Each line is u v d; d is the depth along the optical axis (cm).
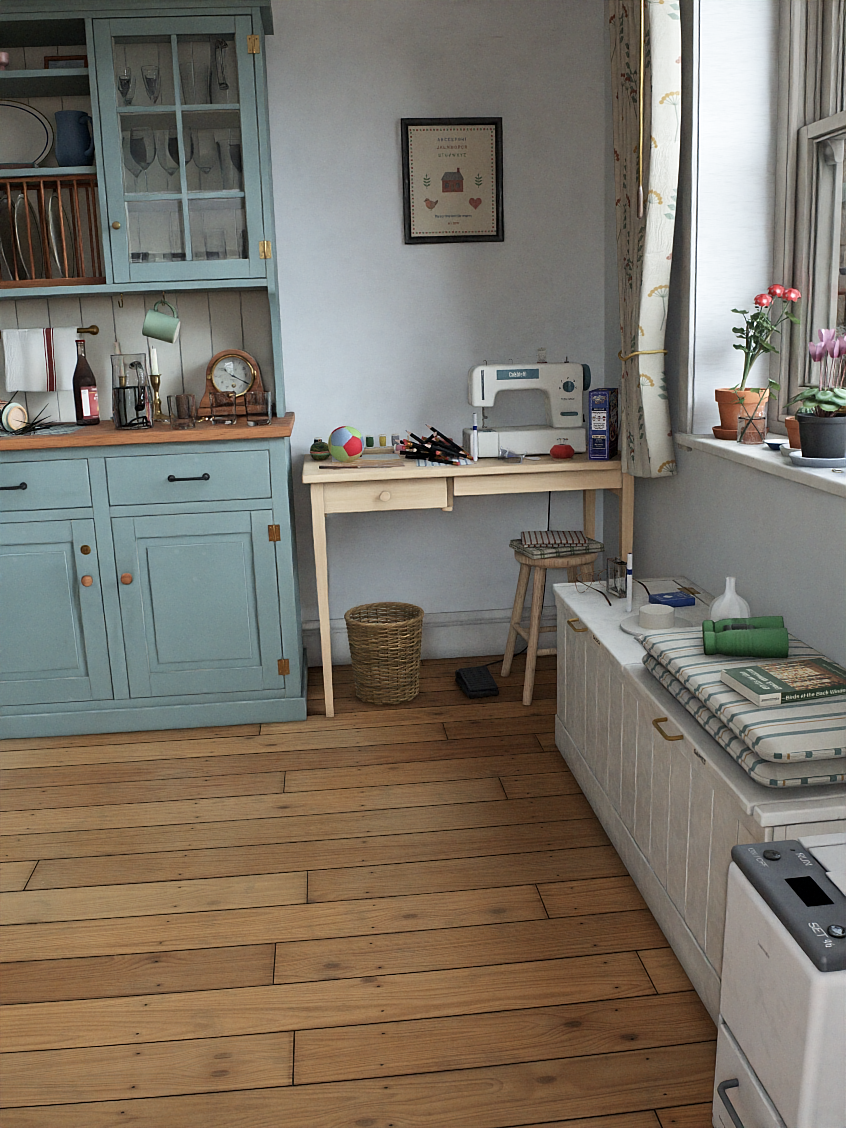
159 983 176.8
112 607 283.5
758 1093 120.9
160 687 290.3
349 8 298.8
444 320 323.4
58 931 193.2
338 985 175.2
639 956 180.4
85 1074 154.4
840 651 185.6
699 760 159.3
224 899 203.4
